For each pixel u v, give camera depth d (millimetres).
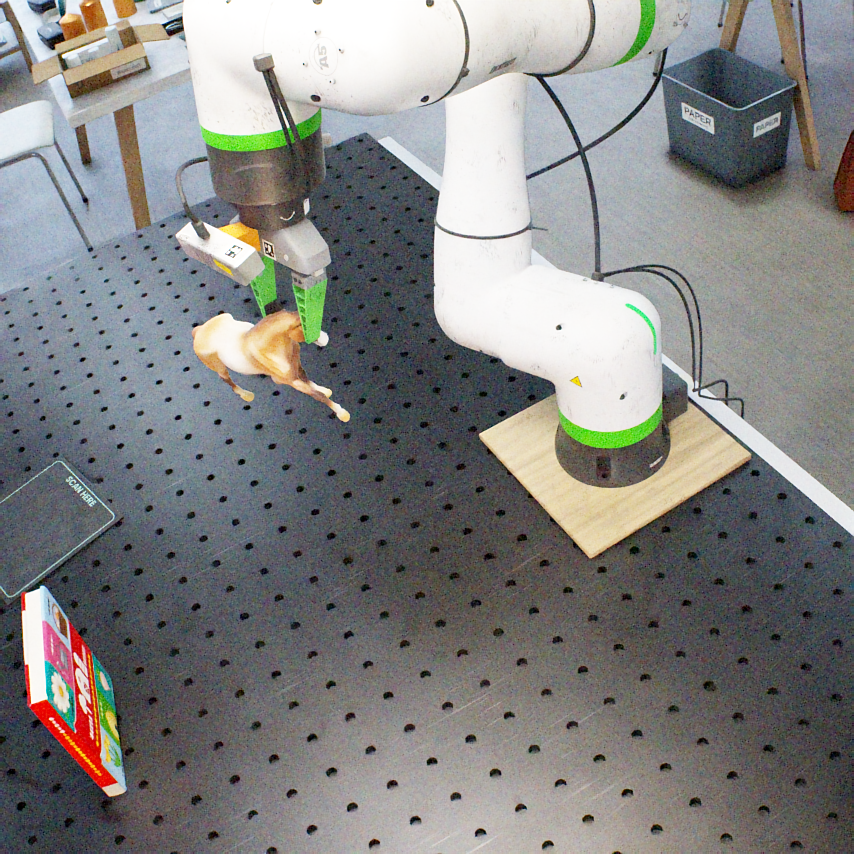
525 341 1237
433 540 1305
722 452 1331
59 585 1326
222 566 1318
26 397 1645
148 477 1462
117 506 1426
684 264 2947
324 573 1287
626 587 1206
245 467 1451
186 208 839
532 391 1486
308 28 701
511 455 1384
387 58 684
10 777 1103
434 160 3592
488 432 1422
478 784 1040
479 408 1475
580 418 1263
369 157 2069
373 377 1558
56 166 4052
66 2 3256
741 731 1039
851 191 2982
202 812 1050
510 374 1520
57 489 1464
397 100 716
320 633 1218
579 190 3316
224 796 1063
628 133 3551
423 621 1212
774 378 2546
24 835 1042
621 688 1104
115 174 3901
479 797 1028
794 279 2827
